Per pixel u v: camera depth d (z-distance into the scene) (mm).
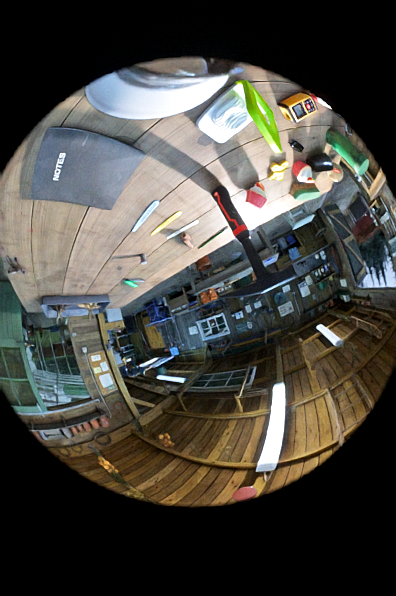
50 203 137
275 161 230
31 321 2036
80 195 168
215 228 505
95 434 745
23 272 190
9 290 577
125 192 232
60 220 191
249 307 3882
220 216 439
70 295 531
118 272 552
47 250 230
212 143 179
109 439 849
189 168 231
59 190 125
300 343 1821
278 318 3387
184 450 835
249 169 259
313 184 308
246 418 1182
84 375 1335
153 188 254
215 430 1152
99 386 1428
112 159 141
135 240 406
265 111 74
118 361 2098
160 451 825
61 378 2368
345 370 677
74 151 83
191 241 542
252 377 1703
